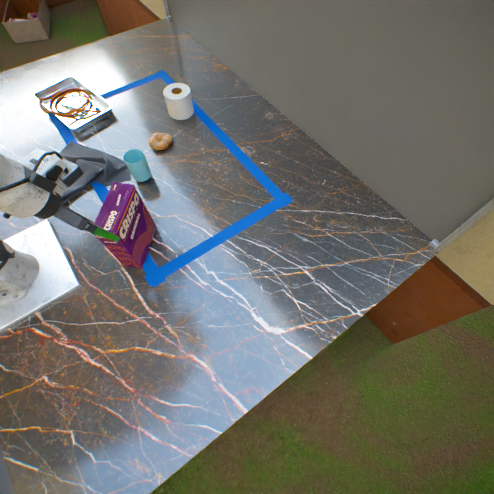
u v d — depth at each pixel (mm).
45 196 515
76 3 3458
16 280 811
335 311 842
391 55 752
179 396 736
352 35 810
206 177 1080
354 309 845
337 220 992
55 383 749
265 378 757
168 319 829
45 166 508
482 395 1498
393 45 735
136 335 807
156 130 1199
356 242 951
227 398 735
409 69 734
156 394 738
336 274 897
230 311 841
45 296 842
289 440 1402
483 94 636
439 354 1592
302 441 1401
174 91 1188
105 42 1512
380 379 1532
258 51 1168
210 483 1323
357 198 1037
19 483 652
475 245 898
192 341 800
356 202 1028
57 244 924
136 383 750
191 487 1316
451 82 673
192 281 884
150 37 1536
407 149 855
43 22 3033
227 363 774
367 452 1381
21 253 852
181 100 1154
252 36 1150
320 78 982
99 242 947
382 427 1429
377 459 1368
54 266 888
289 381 1526
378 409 1466
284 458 1369
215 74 1384
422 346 1612
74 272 891
